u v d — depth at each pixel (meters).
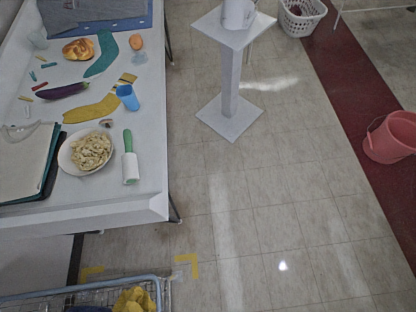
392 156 1.447
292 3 2.406
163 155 0.770
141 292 0.901
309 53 2.141
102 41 1.053
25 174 0.660
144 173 0.724
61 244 1.208
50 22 1.120
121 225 0.689
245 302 1.215
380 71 1.993
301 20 2.032
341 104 1.834
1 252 0.875
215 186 1.538
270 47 2.204
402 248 1.311
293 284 1.246
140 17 1.134
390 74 1.972
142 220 0.670
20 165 0.678
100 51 1.026
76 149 0.733
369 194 1.471
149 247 1.367
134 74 0.945
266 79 2.000
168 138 1.741
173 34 2.362
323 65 2.057
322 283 1.243
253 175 1.566
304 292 1.227
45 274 1.075
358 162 1.583
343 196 1.471
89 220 0.611
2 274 0.868
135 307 0.833
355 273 1.260
